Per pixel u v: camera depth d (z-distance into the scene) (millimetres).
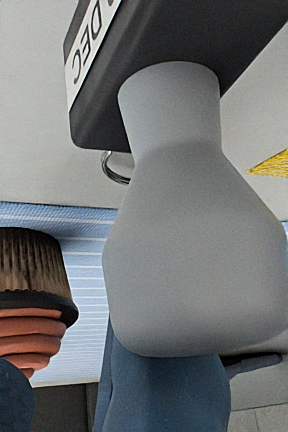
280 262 84
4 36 130
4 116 160
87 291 355
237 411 957
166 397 87
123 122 114
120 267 84
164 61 97
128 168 200
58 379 787
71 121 122
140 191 89
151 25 89
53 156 185
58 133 172
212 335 80
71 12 125
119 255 85
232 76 104
